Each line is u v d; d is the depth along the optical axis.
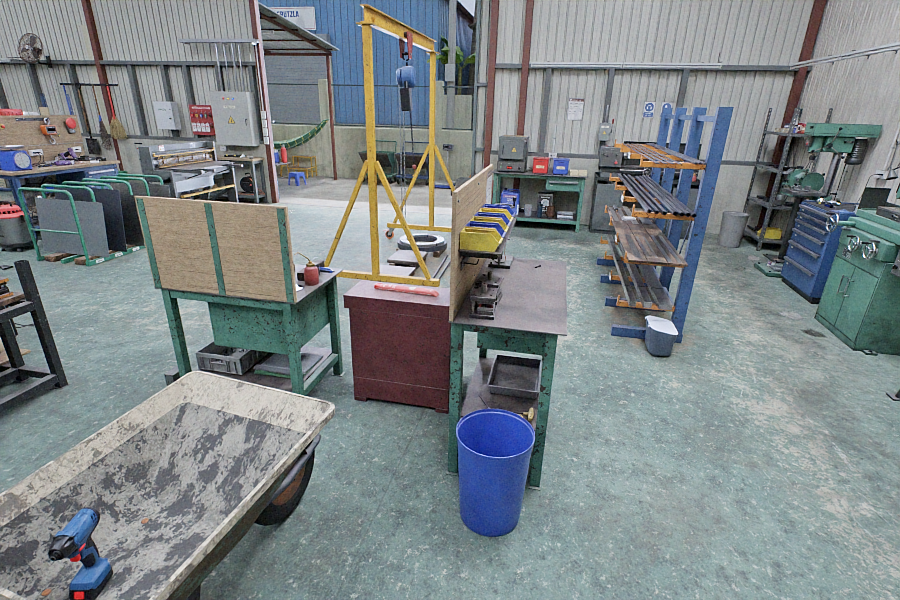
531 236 6.973
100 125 8.950
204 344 3.639
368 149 4.125
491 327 2.040
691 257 3.592
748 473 2.471
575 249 6.377
